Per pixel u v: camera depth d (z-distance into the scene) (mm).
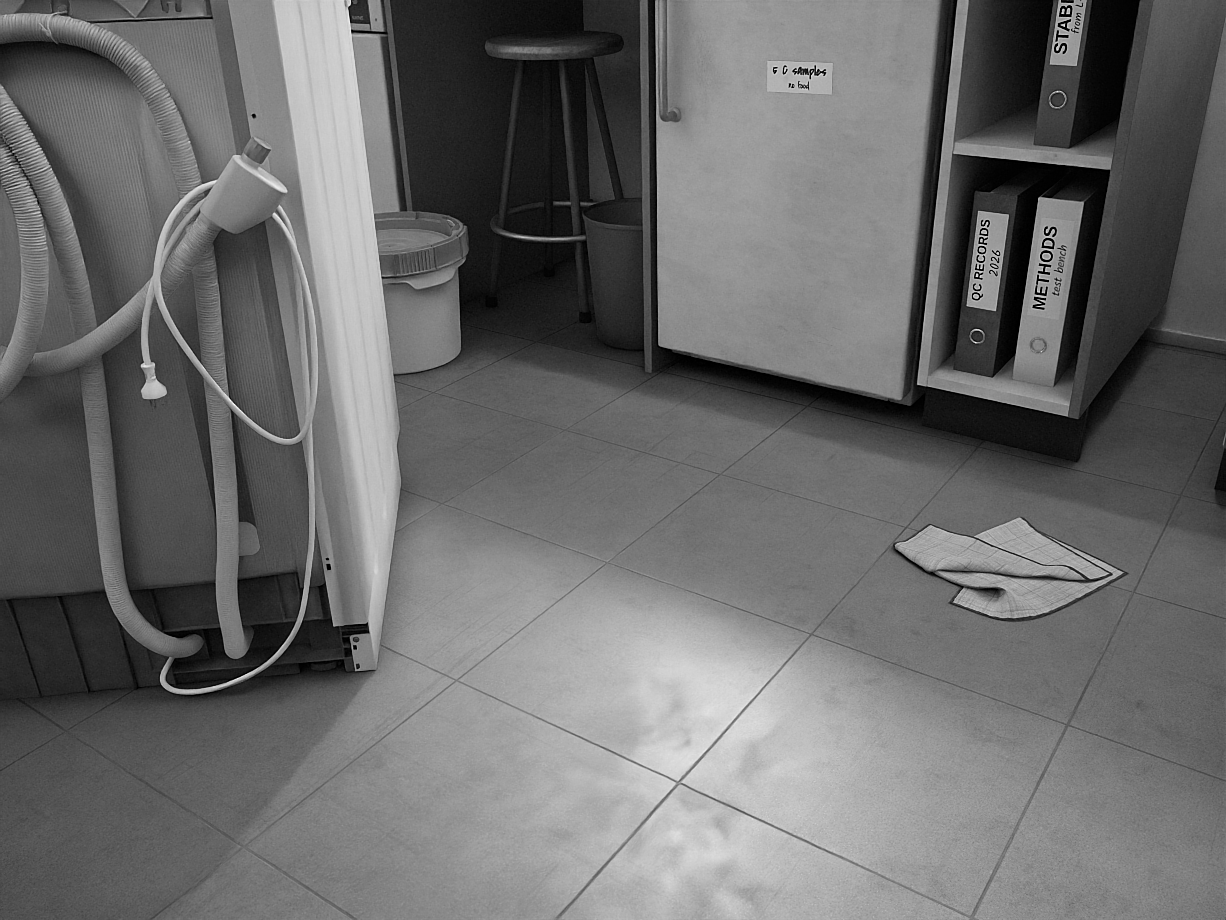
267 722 1337
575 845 1152
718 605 1534
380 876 1121
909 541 1668
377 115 2444
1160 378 2198
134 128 1088
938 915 1062
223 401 1206
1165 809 1177
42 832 1185
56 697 1388
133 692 1394
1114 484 1815
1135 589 1544
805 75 1845
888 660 1416
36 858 1153
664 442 1994
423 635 1488
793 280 2009
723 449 1963
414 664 1432
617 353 2386
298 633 1431
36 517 1264
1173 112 1845
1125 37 1802
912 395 2024
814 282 1986
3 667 1365
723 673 1400
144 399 1215
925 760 1252
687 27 1935
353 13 2388
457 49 2490
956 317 1985
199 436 1243
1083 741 1273
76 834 1181
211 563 1318
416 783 1239
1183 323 2334
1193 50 1861
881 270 1903
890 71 1763
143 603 1349
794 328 2046
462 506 1801
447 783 1237
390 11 2307
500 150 2689
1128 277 1869
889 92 1777
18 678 1374
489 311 2649
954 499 1784
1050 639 1447
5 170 1029
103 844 1168
